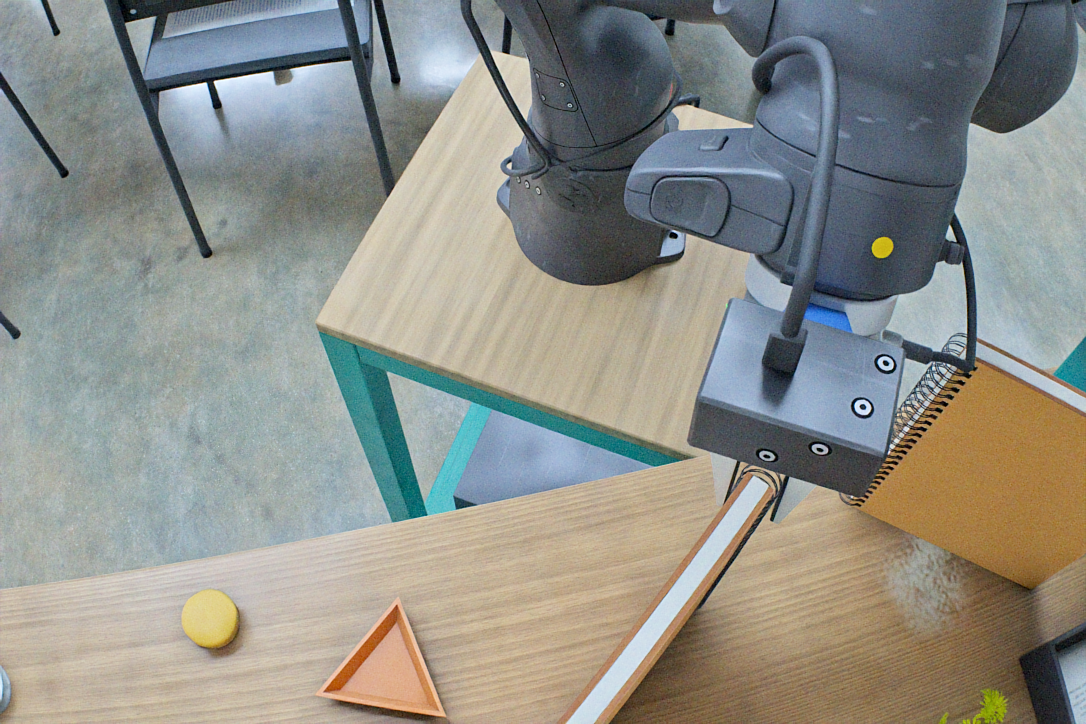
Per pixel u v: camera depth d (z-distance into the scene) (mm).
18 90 2088
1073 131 2061
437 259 847
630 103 659
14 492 1548
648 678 579
